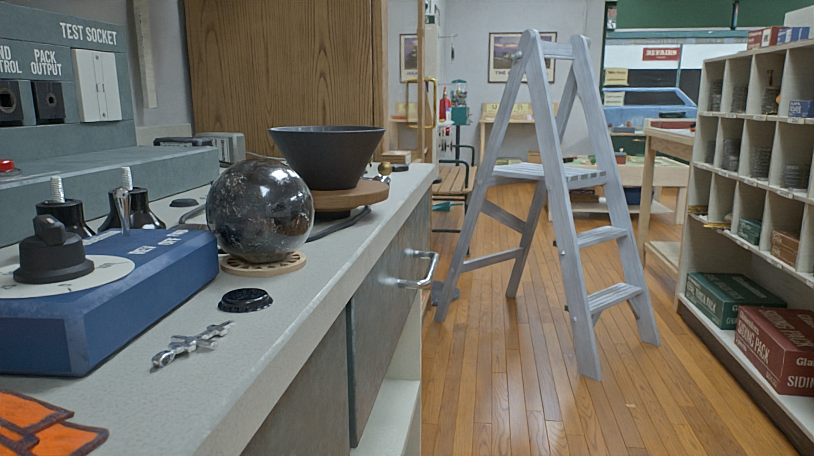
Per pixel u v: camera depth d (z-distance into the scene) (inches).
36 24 25.85
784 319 79.90
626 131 266.50
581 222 193.21
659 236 173.77
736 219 85.57
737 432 72.01
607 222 193.24
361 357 20.26
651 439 70.52
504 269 140.29
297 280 15.29
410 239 32.14
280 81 44.05
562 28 279.98
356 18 42.28
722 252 105.92
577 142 291.26
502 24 283.04
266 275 15.58
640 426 73.31
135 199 19.61
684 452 67.94
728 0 245.88
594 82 95.69
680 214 188.77
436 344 97.63
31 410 8.28
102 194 23.11
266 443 11.56
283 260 16.48
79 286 10.47
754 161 81.49
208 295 14.12
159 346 11.23
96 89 29.60
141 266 11.82
